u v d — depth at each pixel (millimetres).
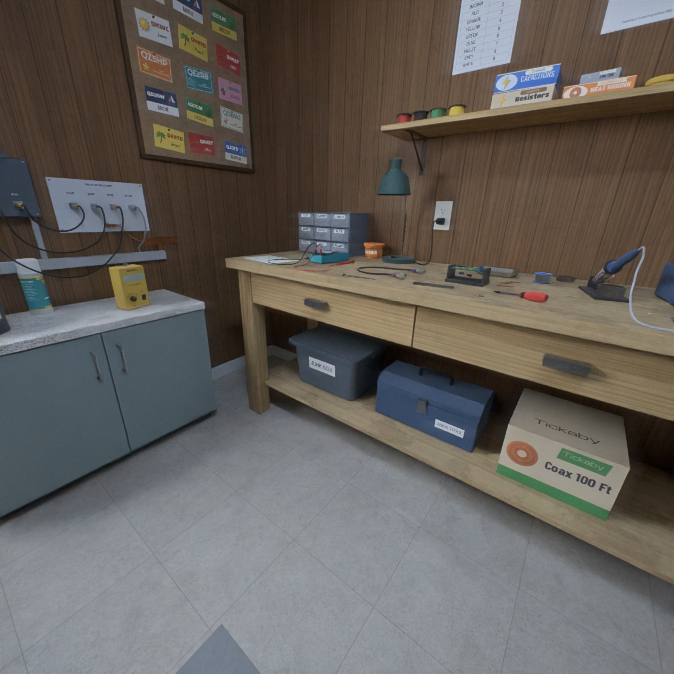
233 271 1937
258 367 1586
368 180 1545
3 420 975
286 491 1223
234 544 1025
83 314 1204
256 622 833
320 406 1448
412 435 1275
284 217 1944
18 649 771
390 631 823
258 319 1511
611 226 1057
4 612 840
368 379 1551
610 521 935
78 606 857
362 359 1386
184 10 1404
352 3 1370
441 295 870
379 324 1062
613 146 1004
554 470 984
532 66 1069
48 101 1152
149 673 737
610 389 726
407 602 885
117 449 1268
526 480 1046
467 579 944
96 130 1277
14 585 900
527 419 1058
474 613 864
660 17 880
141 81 1344
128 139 1367
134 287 1264
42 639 790
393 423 1344
